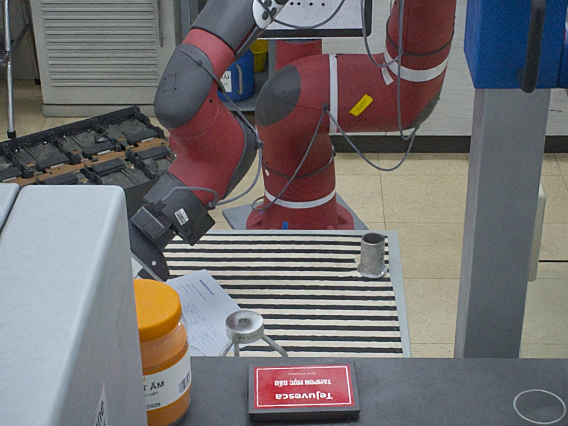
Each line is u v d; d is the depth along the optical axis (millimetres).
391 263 1869
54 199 822
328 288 1807
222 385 1173
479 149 1395
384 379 1180
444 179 3700
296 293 1796
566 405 1143
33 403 630
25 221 796
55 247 767
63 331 686
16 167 3482
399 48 1642
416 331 3001
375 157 3834
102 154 3578
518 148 1391
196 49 1518
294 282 1822
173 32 3926
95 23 3911
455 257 3304
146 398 1082
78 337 685
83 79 4022
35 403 629
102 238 778
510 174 1409
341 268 1856
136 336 895
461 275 1562
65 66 3999
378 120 1915
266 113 1952
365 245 1805
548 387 1167
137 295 1093
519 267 1480
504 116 1369
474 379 1178
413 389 1165
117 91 4045
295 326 1721
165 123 1528
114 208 814
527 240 1459
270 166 2059
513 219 1443
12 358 664
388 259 1877
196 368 1197
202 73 1511
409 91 1859
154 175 3434
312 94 1891
